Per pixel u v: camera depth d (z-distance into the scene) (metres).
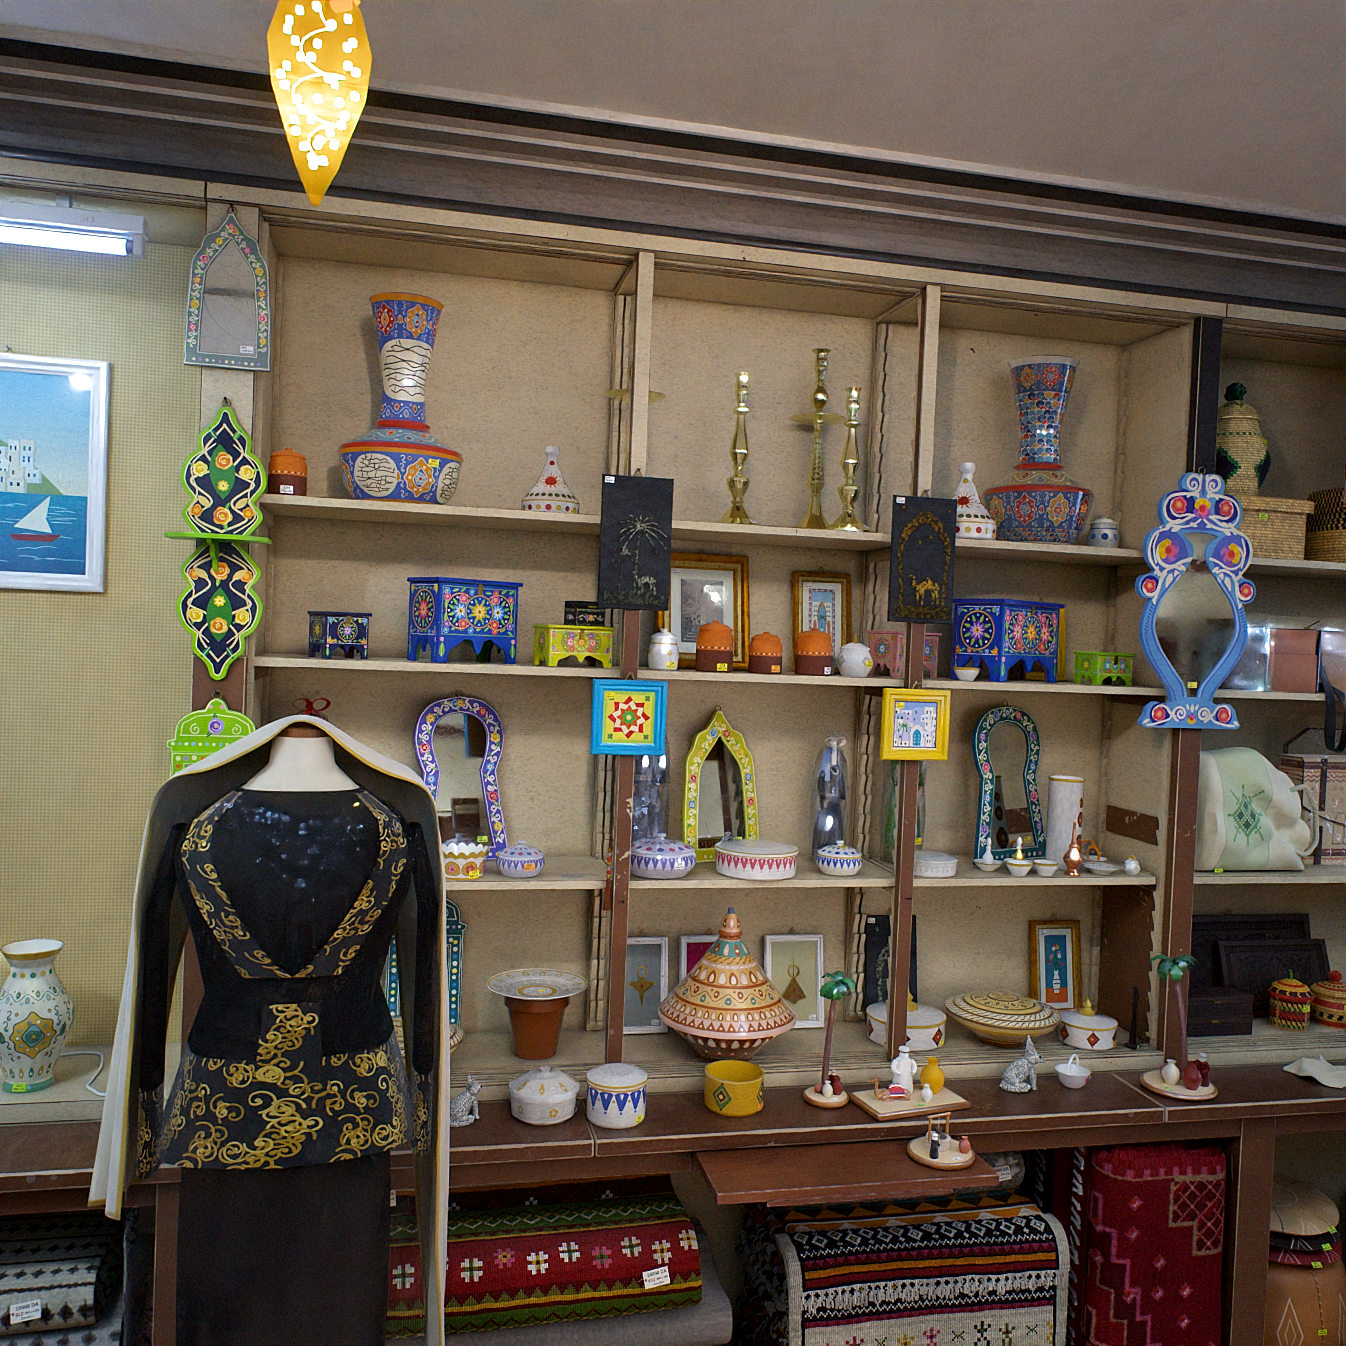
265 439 2.491
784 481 2.868
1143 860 2.909
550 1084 2.350
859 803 2.900
